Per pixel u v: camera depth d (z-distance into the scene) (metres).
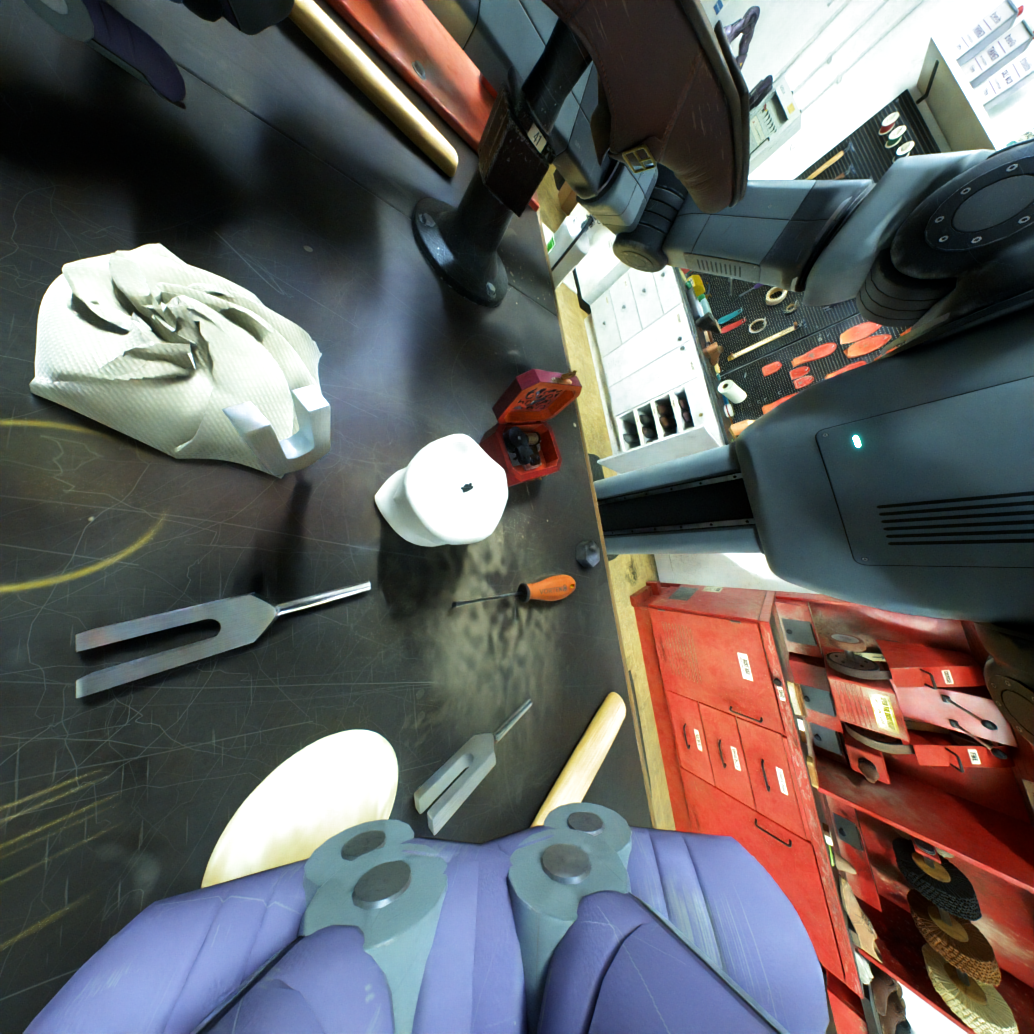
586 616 0.303
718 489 0.499
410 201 0.256
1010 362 0.194
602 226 2.153
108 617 0.103
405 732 0.163
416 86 0.290
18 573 0.093
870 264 0.252
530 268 0.383
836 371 1.453
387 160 0.247
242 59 0.179
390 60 0.271
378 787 0.135
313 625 0.145
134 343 0.101
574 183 0.325
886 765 1.320
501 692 0.212
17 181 0.109
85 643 0.094
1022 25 0.977
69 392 0.100
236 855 0.104
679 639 1.654
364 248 0.213
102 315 0.098
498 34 0.195
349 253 0.203
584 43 0.150
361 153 0.229
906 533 0.233
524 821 0.202
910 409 0.229
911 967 1.121
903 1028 1.215
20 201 0.108
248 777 0.118
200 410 0.117
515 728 0.214
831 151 1.444
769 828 1.314
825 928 1.160
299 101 0.201
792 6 1.554
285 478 0.150
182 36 0.158
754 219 0.300
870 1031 1.106
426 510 0.133
